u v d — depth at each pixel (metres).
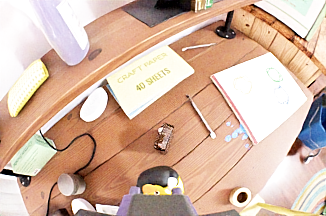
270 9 0.390
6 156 0.127
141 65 0.386
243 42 0.447
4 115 0.155
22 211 0.513
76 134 0.334
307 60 0.362
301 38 0.357
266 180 0.254
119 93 0.351
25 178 0.264
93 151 0.308
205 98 0.358
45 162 0.293
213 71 0.394
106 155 0.308
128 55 0.192
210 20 0.518
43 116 0.154
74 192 0.230
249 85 0.358
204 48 0.436
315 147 0.716
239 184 0.260
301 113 0.315
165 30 0.200
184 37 0.464
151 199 0.067
